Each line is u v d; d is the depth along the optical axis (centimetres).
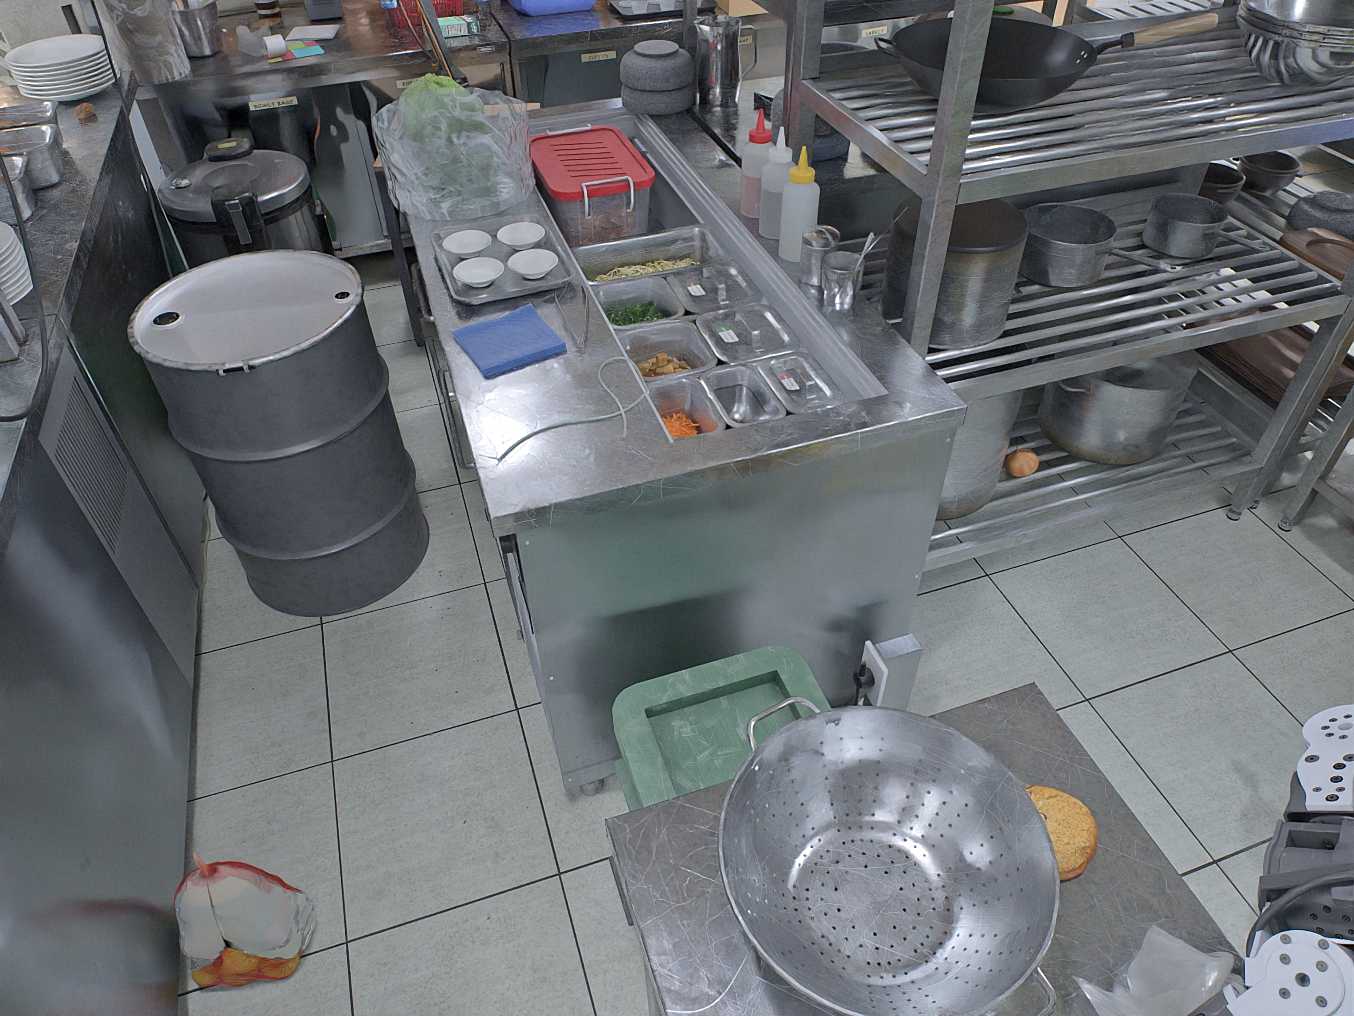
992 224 177.7
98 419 178.8
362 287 196.5
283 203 258.1
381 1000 160.6
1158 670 209.9
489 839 182.5
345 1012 159.2
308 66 286.8
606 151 216.9
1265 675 208.3
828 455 140.8
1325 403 246.4
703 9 318.9
